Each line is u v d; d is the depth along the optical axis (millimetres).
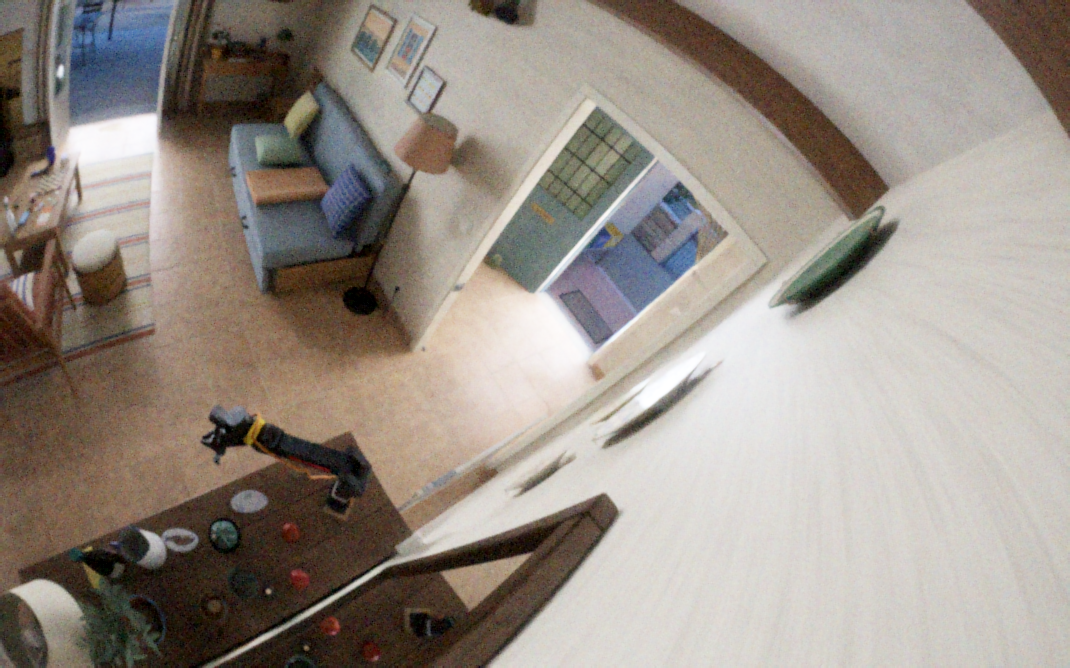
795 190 1007
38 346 696
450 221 2104
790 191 1020
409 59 1966
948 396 71
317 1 2525
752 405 253
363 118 2447
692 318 1383
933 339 100
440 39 1776
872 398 120
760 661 59
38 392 776
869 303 205
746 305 997
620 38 1200
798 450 144
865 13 173
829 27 261
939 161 248
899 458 78
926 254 160
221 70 2194
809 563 79
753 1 364
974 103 112
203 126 2522
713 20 576
